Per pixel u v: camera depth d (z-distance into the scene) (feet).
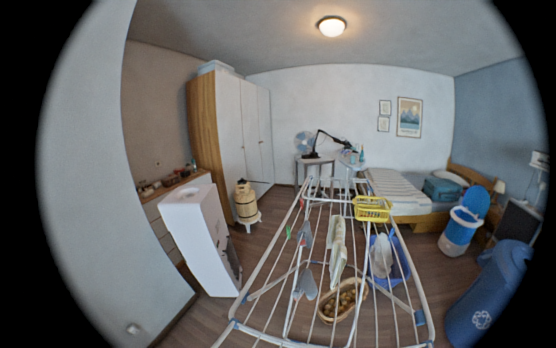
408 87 6.385
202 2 2.029
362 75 7.068
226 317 2.289
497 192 2.426
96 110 0.930
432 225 4.249
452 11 1.191
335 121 8.315
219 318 2.218
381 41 4.204
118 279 0.989
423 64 5.042
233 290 2.834
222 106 5.036
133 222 1.623
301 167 9.738
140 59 2.672
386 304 2.352
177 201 2.143
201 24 2.939
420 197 4.498
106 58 0.809
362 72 7.013
